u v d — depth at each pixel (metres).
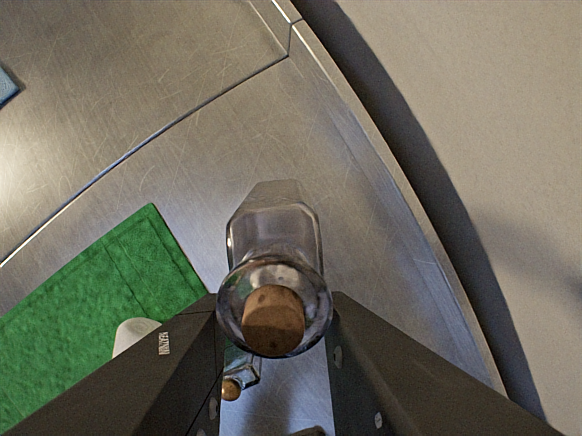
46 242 0.298
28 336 0.299
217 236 0.306
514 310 0.278
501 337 0.335
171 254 0.301
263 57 0.297
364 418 0.053
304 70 0.282
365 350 0.056
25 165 0.291
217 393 0.082
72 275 0.298
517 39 0.127
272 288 0.082
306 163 0.306
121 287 0.301
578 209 0.147
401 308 0.320
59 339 0.301
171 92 0.295
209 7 0.290
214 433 0.073
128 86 0.292
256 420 0.321
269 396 0.320
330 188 0.308
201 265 0.307
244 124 0.300
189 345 0.059
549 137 0.144
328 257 0.312
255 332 0.076
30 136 0.289
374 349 0.056
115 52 0.288
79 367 0.304
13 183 0.291
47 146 0.291
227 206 0.305
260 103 0.300
